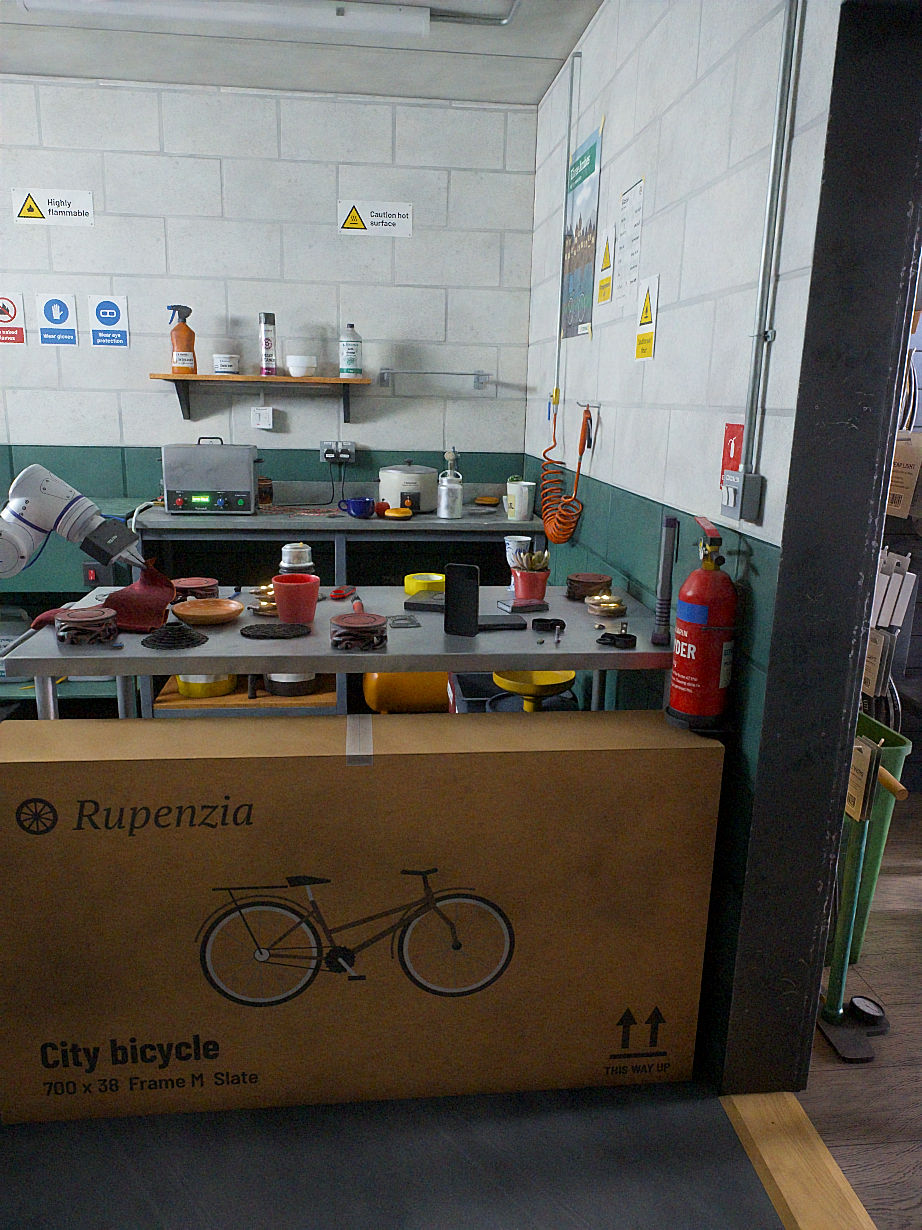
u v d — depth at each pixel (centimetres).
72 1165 162.1
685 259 198.9
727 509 166.4
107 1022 167.8
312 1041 173.5
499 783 164.5
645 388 226.8
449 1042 176.9
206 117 348.0
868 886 218.1
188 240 357.8
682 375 201.0
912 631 310.2
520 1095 180.6
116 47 308.7
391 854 165.7
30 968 163.4
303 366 358.4
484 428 388.3
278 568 393.4
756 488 160.8
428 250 368.3
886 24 135.7
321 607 216.9
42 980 164.3
